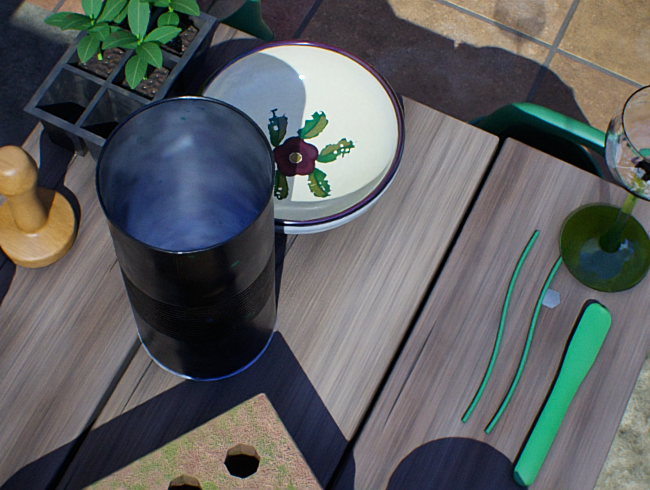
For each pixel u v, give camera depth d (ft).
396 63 4.845
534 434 2.585
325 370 2.656
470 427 2.606
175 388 2.624
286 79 2.914
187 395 2.618
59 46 4.832
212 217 2.617
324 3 4.975
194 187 2.497
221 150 2.346
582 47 4.921
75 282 2.733
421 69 4.835
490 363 2.667
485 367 2.672
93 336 2.673
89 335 2.674
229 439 2.315
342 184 2.817
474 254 2.801
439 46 4.892
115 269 2.751
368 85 2.861
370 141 2.851
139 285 2.257
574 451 2.587
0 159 2.479
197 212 2.597
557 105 4.781
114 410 2.595
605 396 2.648
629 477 4.079
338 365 2.663
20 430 2.565
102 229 2.797
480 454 2.578
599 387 2.658
